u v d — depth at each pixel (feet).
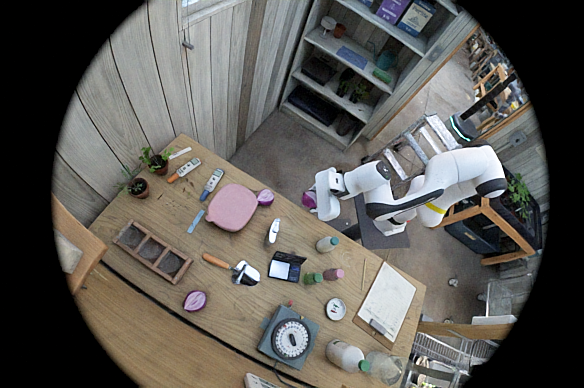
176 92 2.726
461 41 4.631
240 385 1.357
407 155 8.887
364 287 3.049
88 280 1.374
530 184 6.361
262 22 3.495
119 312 1.287
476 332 2.349
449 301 6.791
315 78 6.280
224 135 5.041
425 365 3.576
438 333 3.100
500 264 8.275
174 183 2.800
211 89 3.458
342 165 7.582
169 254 2.433
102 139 2.037
